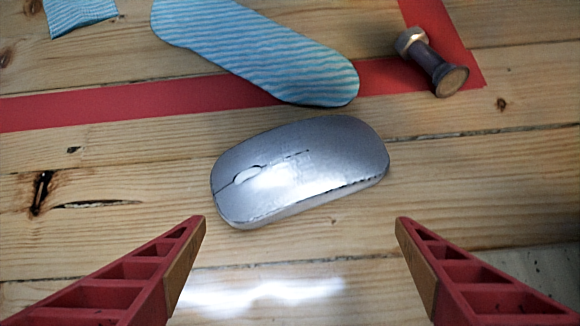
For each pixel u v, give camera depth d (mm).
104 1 364
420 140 248
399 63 288
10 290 214
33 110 293
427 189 228
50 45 337
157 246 128
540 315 87
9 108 296
